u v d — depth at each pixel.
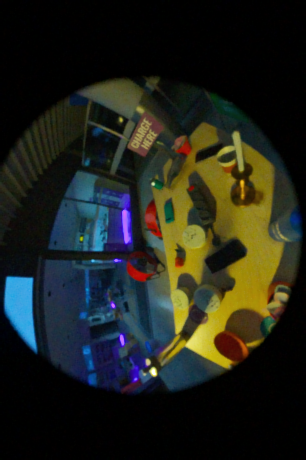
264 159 0.122
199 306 0.265
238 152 0.084
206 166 0.313
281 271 0.102
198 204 0.328
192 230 0.344
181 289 0.364
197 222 0.366
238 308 0.175
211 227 0.305
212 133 0.252
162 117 0.884
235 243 0.222
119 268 4.539
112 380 1.836
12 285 0.584
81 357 2.115
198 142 0.327
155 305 1.804
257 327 0.109
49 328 1.025
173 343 0.256
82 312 4.363
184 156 0.420
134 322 2.646
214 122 0.744
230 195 0.238
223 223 0.267
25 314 0.558
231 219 0.242
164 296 1.612
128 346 2.069
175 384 0.717
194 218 0.381
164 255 1.766
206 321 0.250
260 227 0.161
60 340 1.239
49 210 1.371
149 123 0.289
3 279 0.560
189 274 0.375
